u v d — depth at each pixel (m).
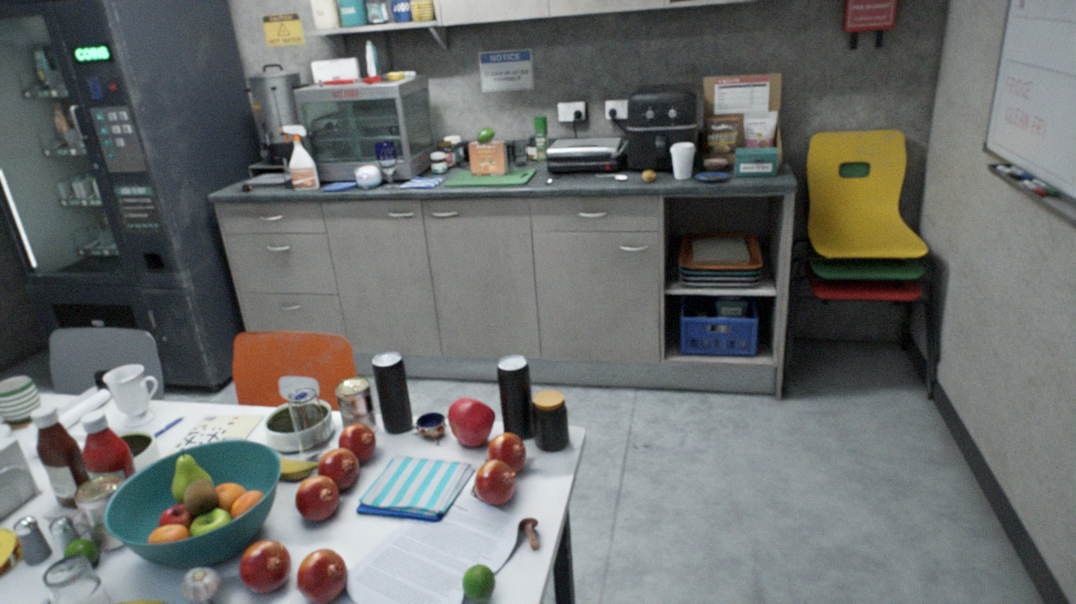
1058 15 1.825
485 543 1.183
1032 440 1.950
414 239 2.949
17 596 1.157
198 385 3.250
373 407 1.515
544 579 1.101
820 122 2.952
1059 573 1.793
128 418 1.631
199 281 3.128
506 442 1.328
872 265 2.724
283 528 1.260
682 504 2.334
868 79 2.849
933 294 2.677
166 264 3.015
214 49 3.197
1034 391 1.944
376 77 2.944
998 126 2.182
